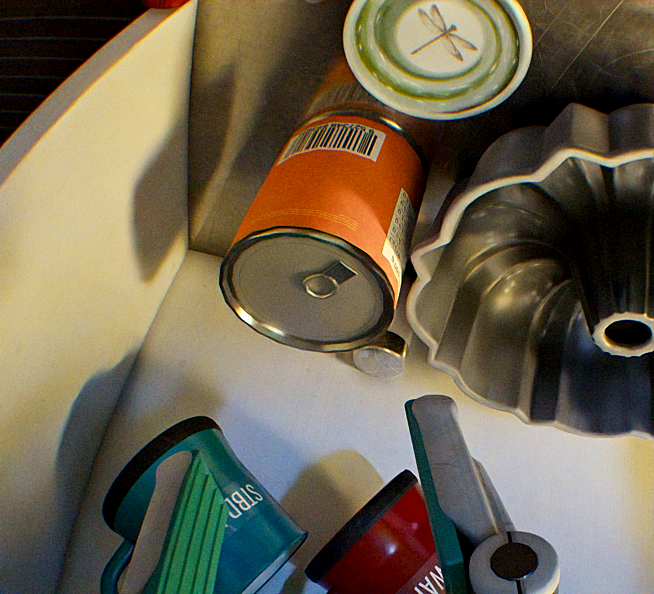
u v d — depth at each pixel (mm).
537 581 97
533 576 98
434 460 125
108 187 220
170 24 189
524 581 98
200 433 289
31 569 260
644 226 290
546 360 428
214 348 390
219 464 290
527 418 419
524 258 373
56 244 193
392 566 303
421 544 309
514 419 460
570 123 213
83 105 160
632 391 415
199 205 358
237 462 306
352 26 206
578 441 477
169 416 365
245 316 307
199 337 388
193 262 404
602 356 432
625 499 477
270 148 308
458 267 357
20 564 244
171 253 364
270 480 378
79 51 847
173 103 247
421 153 306
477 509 114
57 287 210
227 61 242
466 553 116
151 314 369
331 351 330
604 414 424
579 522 453
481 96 246
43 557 276
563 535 444
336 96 269
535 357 427
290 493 380
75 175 183
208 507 146
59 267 205
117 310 298
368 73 237
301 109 278
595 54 221
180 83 241
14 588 240
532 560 100
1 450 201
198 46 230
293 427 394
